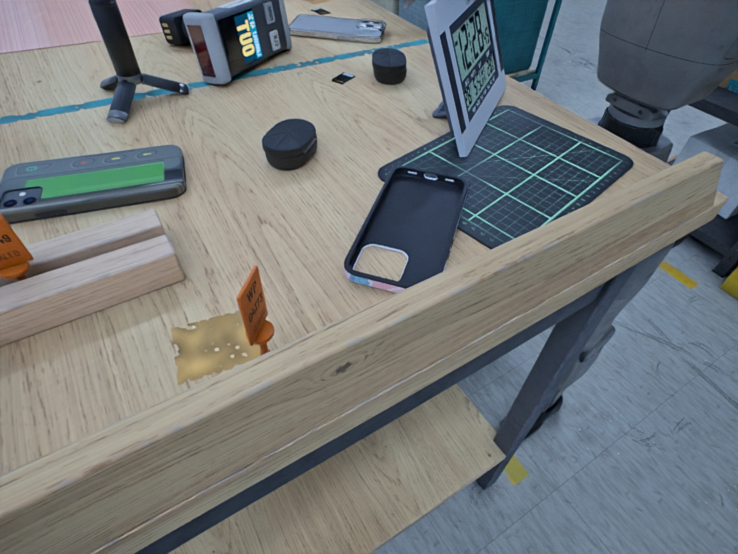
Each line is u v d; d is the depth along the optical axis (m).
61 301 0.302
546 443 1.161
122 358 0.298
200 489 0.241
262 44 0.609
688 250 1.704
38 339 0.305
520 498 1.065
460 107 0.455
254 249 0.374
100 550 0.225
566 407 1.234
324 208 0.415
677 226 0.421
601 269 0.377
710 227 1.629
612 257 0.371
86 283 0.304
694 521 1.048
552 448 1.152
